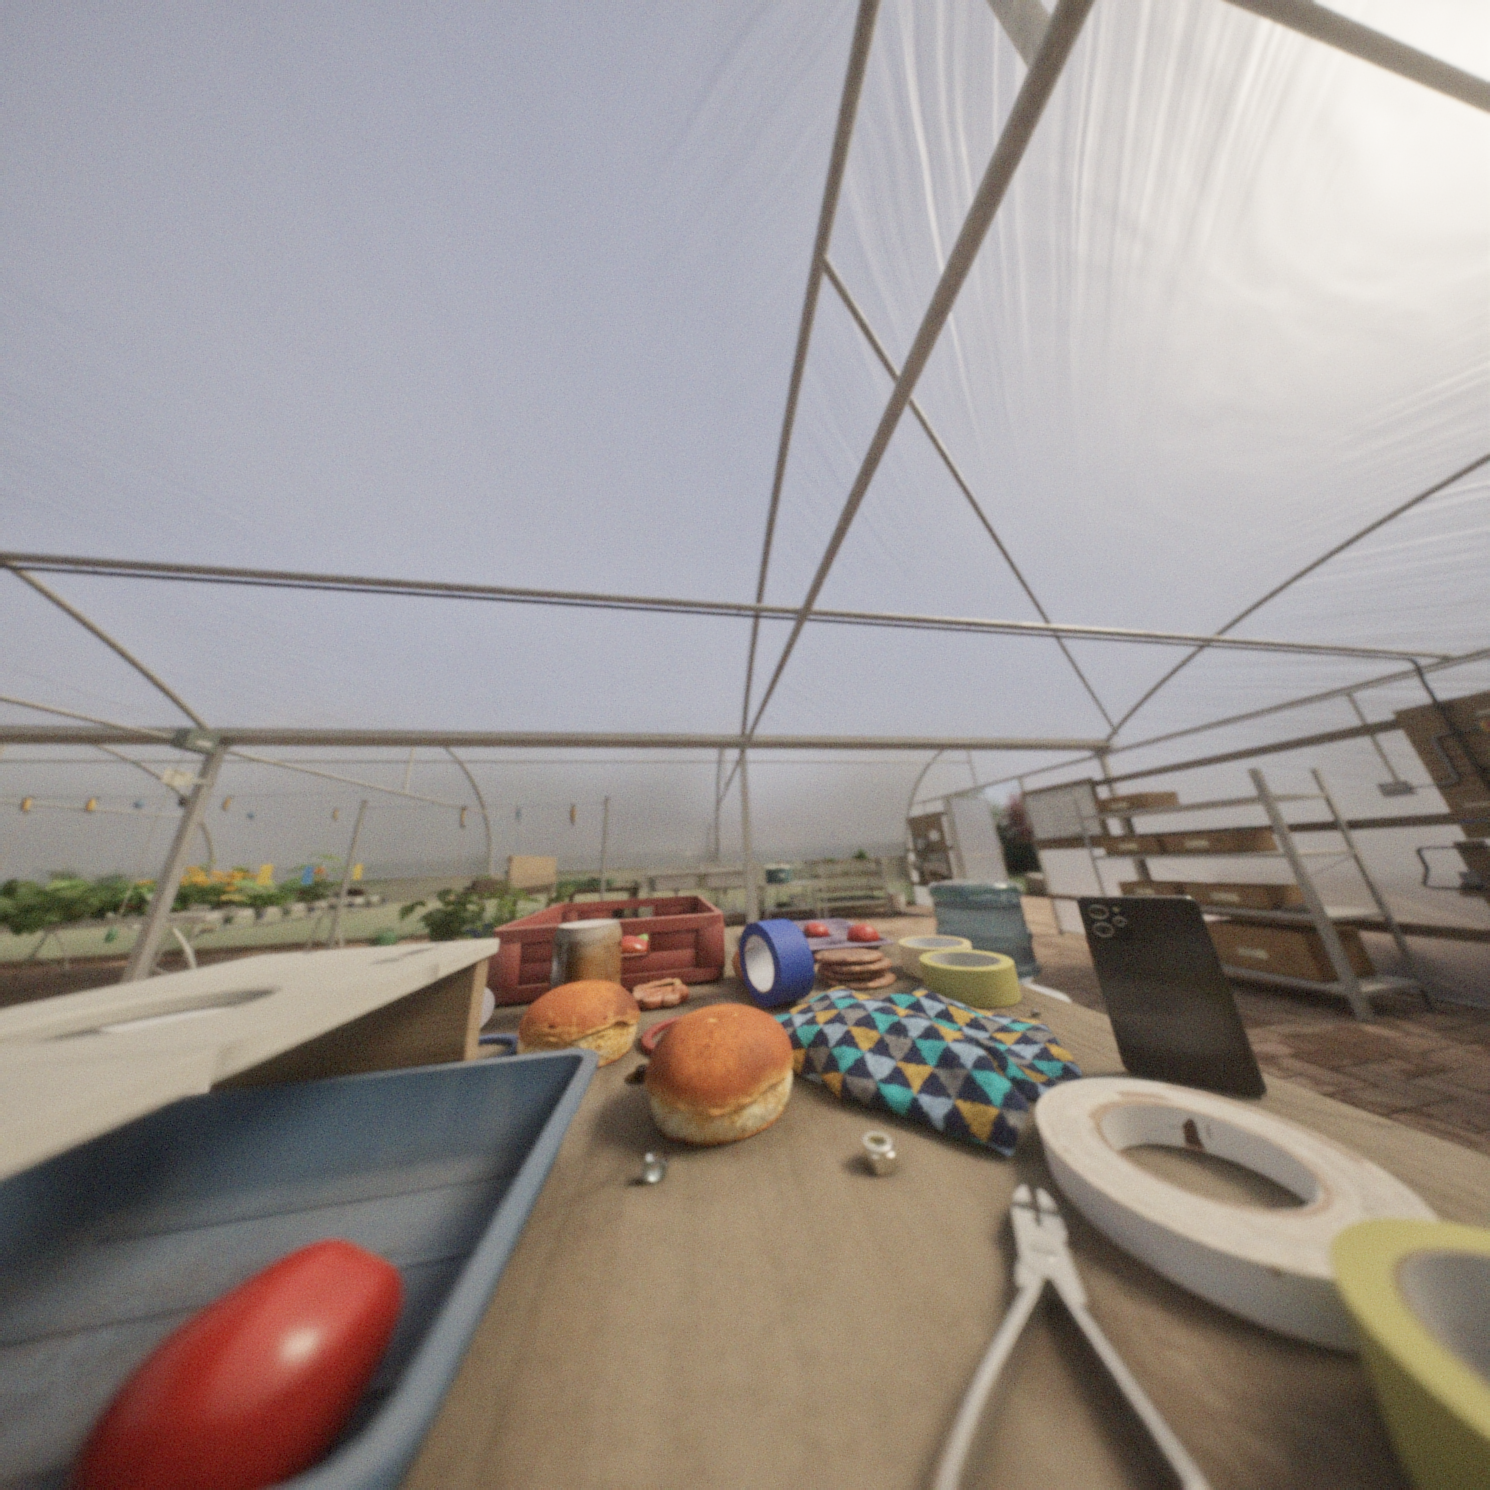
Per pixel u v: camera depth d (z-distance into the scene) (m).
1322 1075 1.436
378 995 0.199
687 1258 0.181
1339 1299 0.141
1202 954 0.303
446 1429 0.129
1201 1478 0.106
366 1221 0.206
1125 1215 0.175
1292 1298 0.145
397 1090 0.256
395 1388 0.138
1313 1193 0.191
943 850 5.667
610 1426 0.128
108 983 3.619
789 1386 0.136
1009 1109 0.241
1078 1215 0.194
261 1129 0.239
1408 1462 0.109
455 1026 0.288
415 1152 0.243
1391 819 2.040
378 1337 0.128
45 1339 0.158
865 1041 0.316
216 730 2.371
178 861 2.210
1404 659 1.916
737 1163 0.237
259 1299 0.122
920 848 6.061
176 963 4.406
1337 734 2.207
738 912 5.261
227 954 4.826
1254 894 2.225
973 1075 0.262
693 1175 0.229
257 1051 0.144
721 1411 0.130
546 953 0.553
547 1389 0.138
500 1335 0.154
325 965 0.251
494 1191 0.222
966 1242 0.183
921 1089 0.271
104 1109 0.107
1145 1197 0.179
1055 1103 0.247
